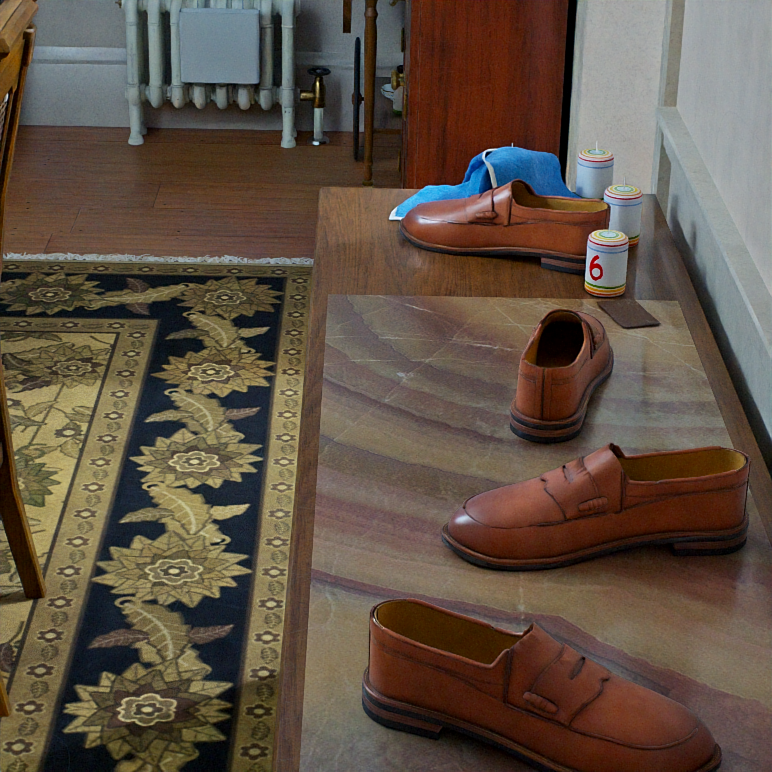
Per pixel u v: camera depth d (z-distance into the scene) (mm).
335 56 5607
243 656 3070
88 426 3819
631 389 2173
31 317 4322
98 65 5605
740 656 1670
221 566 3328
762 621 1723
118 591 3244
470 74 4012
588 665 1519
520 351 2264
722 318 2399
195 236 4846
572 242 2489
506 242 2534
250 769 2797
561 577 1786
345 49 5608
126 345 4190
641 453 2026
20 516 3154
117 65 5606
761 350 2095
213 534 3431
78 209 5011
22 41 2797
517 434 2055
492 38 3981
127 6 5360
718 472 1865
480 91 4027
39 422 3830
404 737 1549
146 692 2971
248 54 5353
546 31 3976
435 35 3978
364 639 1681
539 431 2037
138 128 5515
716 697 1611
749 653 1674
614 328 2334
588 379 2131
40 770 2784
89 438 3770
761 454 2152
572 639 1689
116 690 2975
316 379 2181
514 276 2488
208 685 2993
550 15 3962
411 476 1966
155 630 3134
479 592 1758
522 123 4056
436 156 4085
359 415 2095
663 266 2533
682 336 2316
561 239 2495
